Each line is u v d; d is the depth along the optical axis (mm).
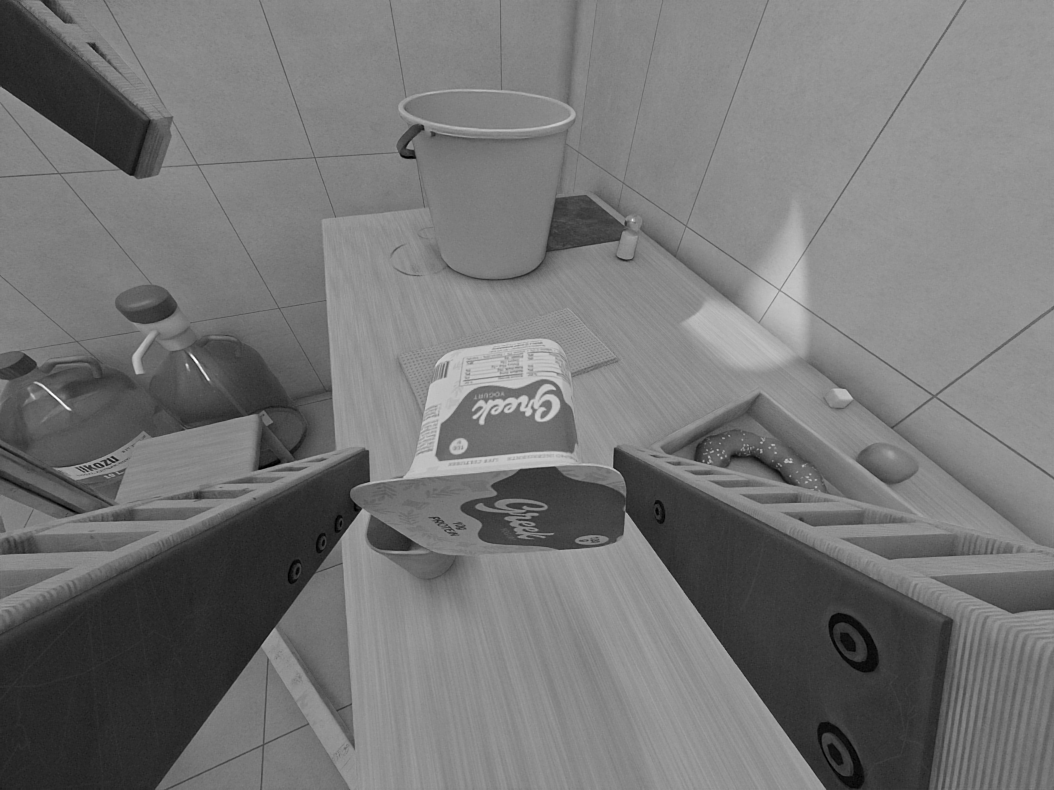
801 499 57
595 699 294
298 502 61
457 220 607
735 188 635
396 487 78
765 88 550
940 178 407
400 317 606
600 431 471
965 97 376
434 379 106
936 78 391
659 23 694
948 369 440
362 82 854
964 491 439
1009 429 406
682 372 552
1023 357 384
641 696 296
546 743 275
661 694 298
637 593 347
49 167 767
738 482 65
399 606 330
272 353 1247
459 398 98
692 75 657
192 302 1046
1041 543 406
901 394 490
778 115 543
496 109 684
